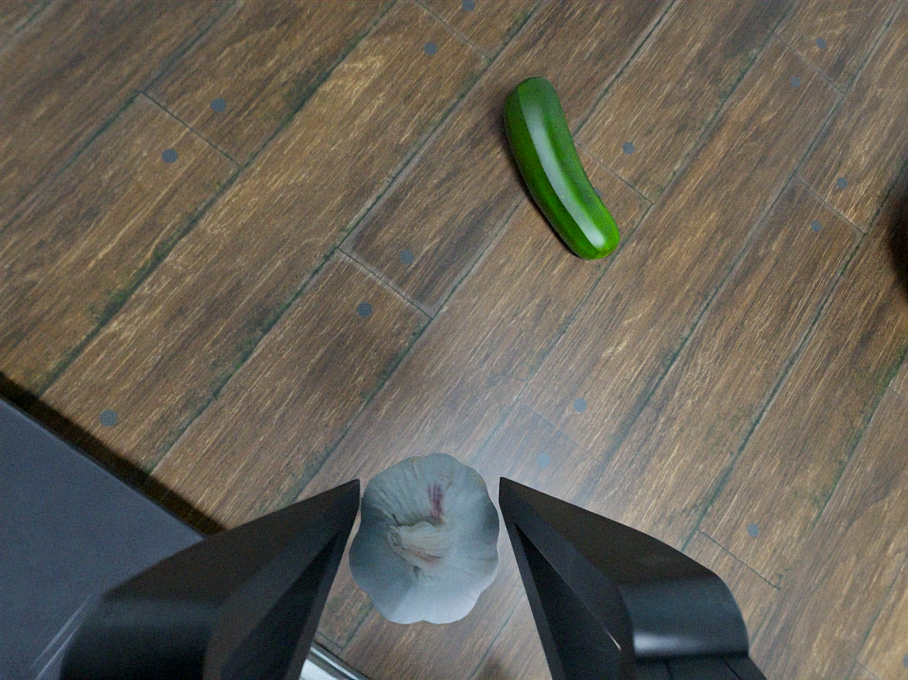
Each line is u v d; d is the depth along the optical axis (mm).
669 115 362
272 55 318
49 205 288
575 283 336
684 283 350
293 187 312
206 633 57
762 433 348
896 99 398
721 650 61
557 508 103
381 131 325
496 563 125
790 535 343
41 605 244
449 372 316
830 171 380
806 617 339
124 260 291
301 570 88
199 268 298
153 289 292
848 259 374
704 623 62
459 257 325
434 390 313
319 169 316
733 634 62
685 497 333
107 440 280
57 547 248
